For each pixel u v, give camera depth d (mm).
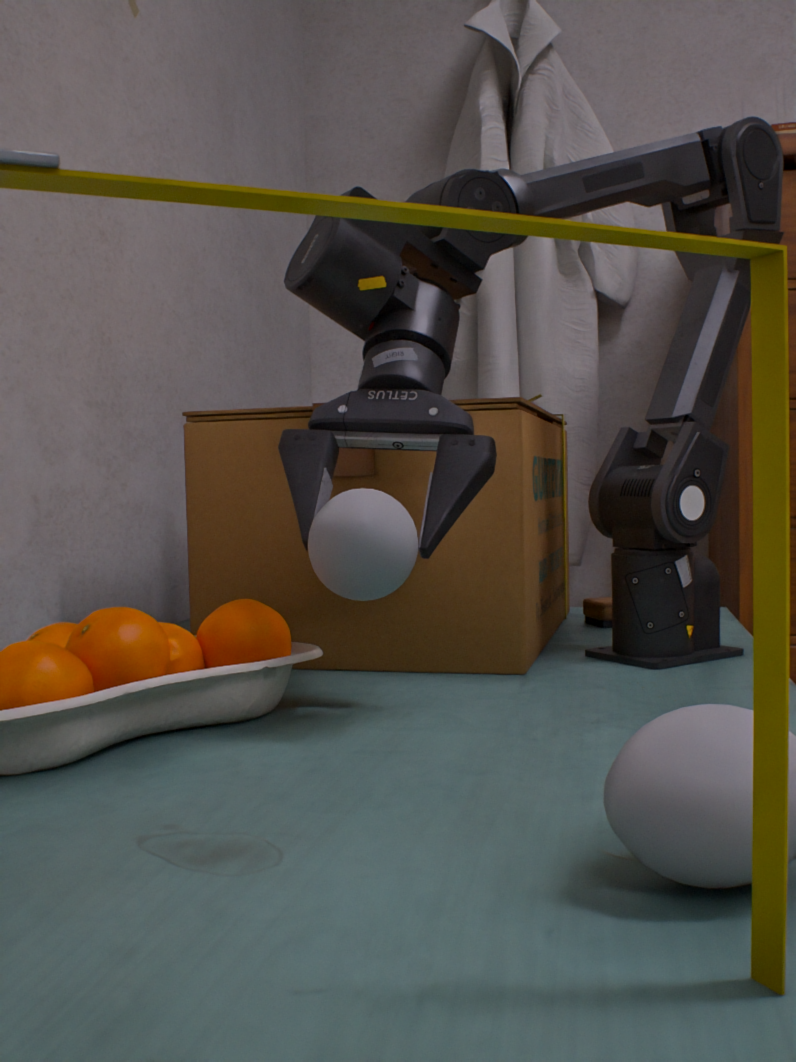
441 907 343
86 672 535
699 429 770
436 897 352
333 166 1573
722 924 323
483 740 565
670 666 763
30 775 512
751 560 1138
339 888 362
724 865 329
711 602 809
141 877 375
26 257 813
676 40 1460
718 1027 262
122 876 376
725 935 315
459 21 1521
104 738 542
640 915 332
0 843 413
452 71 1528
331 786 485
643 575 777
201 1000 283
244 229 1311
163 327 1069
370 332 659
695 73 1457
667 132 1470
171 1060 253
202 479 804
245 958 308
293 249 1517
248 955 310
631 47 1473
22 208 808
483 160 1404
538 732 579
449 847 400
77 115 893
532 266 1425
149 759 540
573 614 1077
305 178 1581
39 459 831
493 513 747
